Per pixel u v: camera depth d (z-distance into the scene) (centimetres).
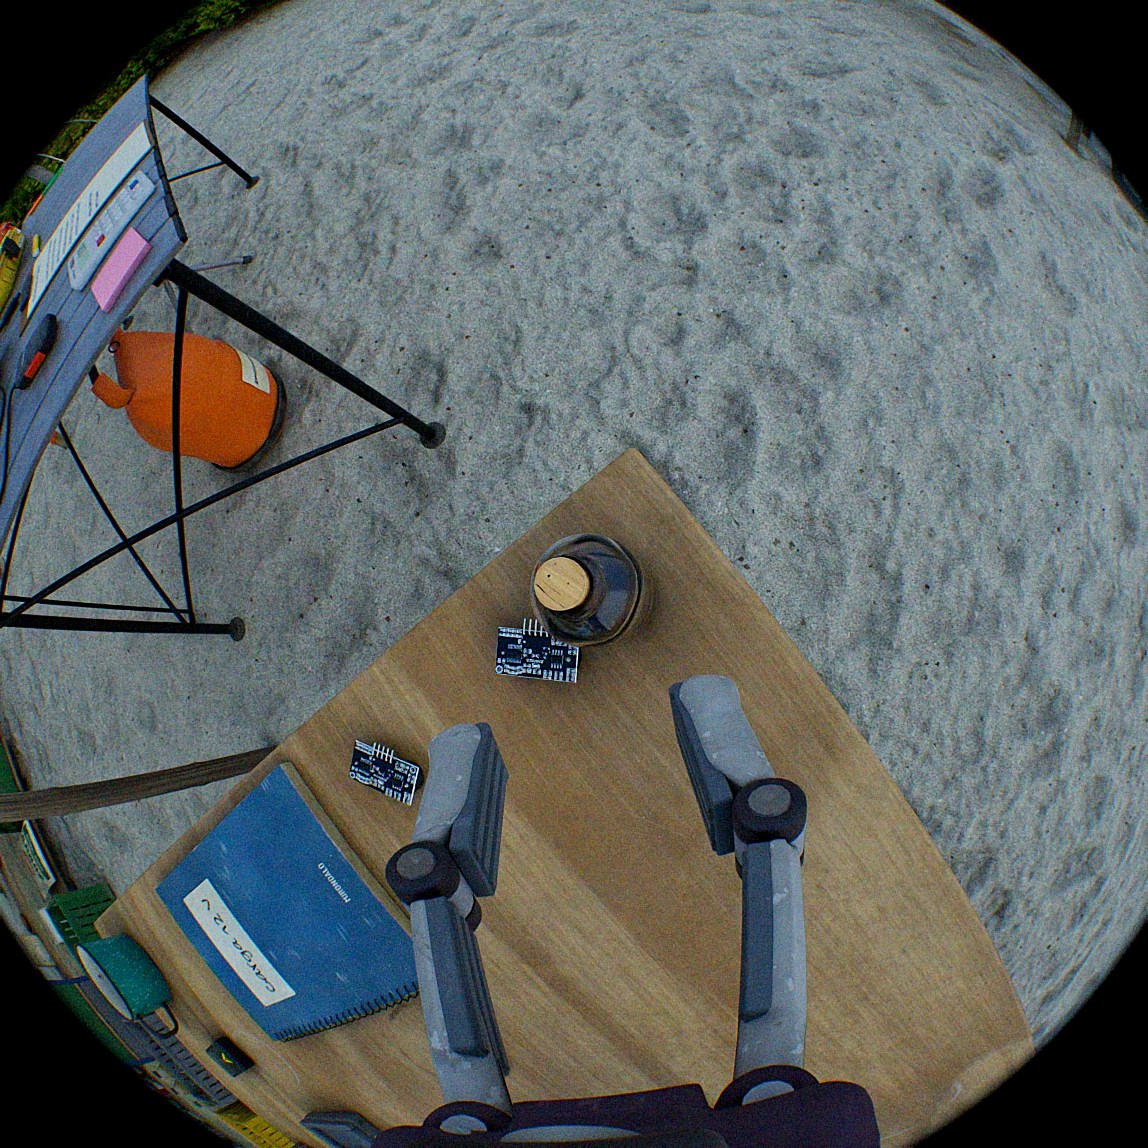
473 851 9.4
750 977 6.0
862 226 98.0
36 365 42.1
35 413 42.9
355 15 144.6
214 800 117.6
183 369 89.6
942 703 88.6
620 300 106.9
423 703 29.2
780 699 25.7
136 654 126.8
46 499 146.5
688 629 26.9
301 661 114.3
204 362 94.2
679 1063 24.4
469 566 108.2
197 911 30.6
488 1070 5.6
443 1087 5.3
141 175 42.0
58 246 48.8
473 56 123.9
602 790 27.0
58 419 41.7
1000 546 88.3
